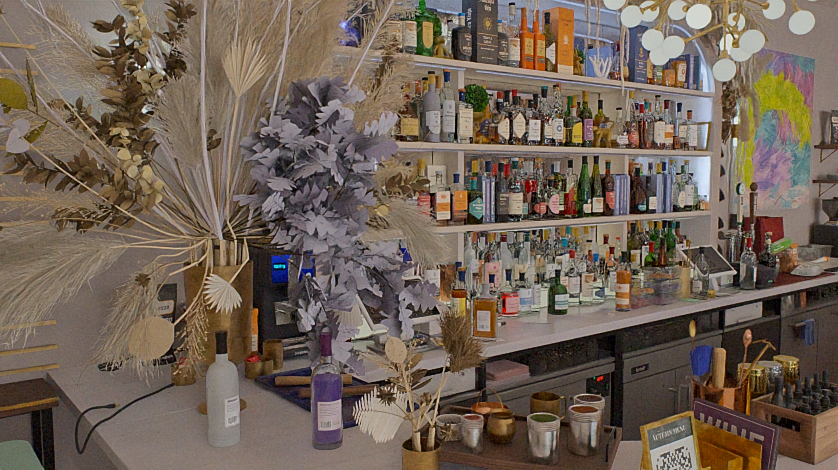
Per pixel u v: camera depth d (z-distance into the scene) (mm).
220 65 1971
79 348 2513
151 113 1957
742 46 2689
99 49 1794
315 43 2258
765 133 5288
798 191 5674
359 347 2775
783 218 5643
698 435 1681
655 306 3614
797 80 5537
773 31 5345
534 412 1675
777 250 4614
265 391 2214
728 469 1540
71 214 1820
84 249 1673
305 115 1954
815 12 5737
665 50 2842
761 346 4183
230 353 1973
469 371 2799
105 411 2031
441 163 3365
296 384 2241
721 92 4410
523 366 2986
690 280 3928
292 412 2018
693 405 1726
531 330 3068
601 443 1627
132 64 1915
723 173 4527
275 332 2680
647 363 3486
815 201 5968
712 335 3840
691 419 1396
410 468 1449
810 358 4595
